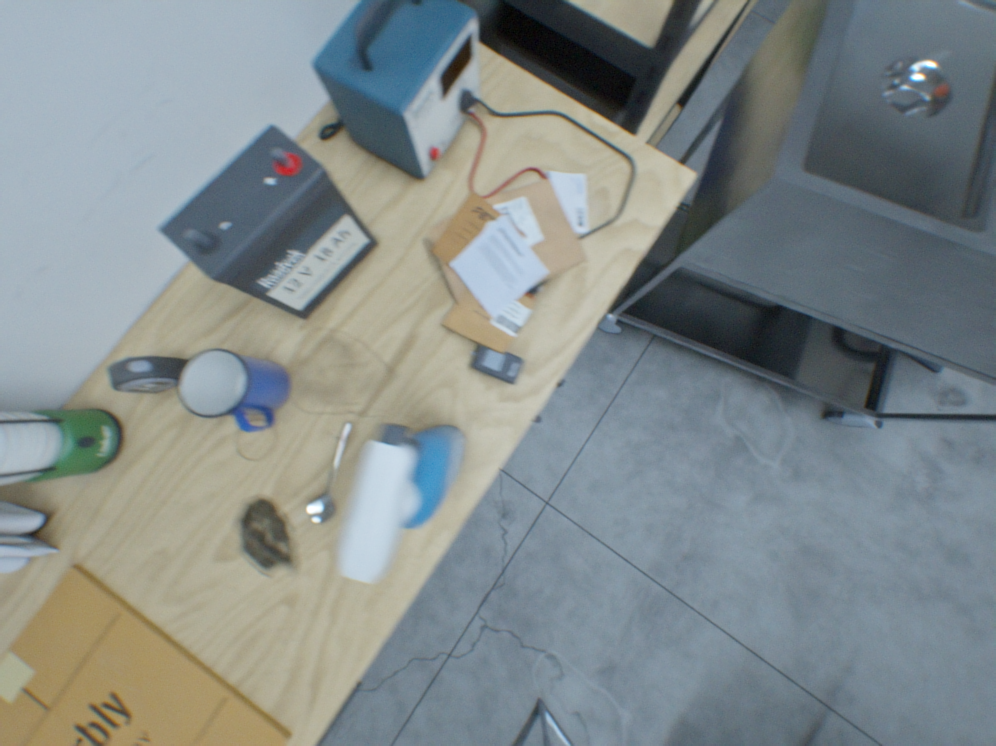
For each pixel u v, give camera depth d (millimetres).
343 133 489
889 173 509
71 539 412
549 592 1231
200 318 451
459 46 384
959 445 1300
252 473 422
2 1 248
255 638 395
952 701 1177
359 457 424
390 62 367
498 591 1232
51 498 419
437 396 435
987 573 1235
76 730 376
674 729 1168
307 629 397
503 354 426
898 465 1290
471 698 1183
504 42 641
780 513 1267
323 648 394
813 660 1196
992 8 550
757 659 1197
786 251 601
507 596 1230
